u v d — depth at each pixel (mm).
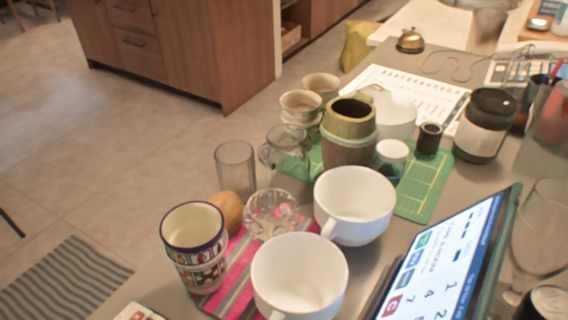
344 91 1000
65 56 3410
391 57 1149
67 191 2114
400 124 744
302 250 562
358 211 677
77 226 1922
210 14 2192
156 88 2936
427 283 448
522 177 748
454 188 732
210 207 549
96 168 2253
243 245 639
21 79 3110
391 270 543
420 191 723
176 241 559
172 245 495
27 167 2276
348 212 678
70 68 3231
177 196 2063
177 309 562
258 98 2787
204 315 554
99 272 1709
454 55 1148
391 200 605
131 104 2773
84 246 1816
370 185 653
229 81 2514
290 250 561
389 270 549
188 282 549
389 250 629
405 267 528
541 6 1216
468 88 1004
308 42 3412
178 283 594
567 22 1076
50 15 4210
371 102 667
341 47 3390
